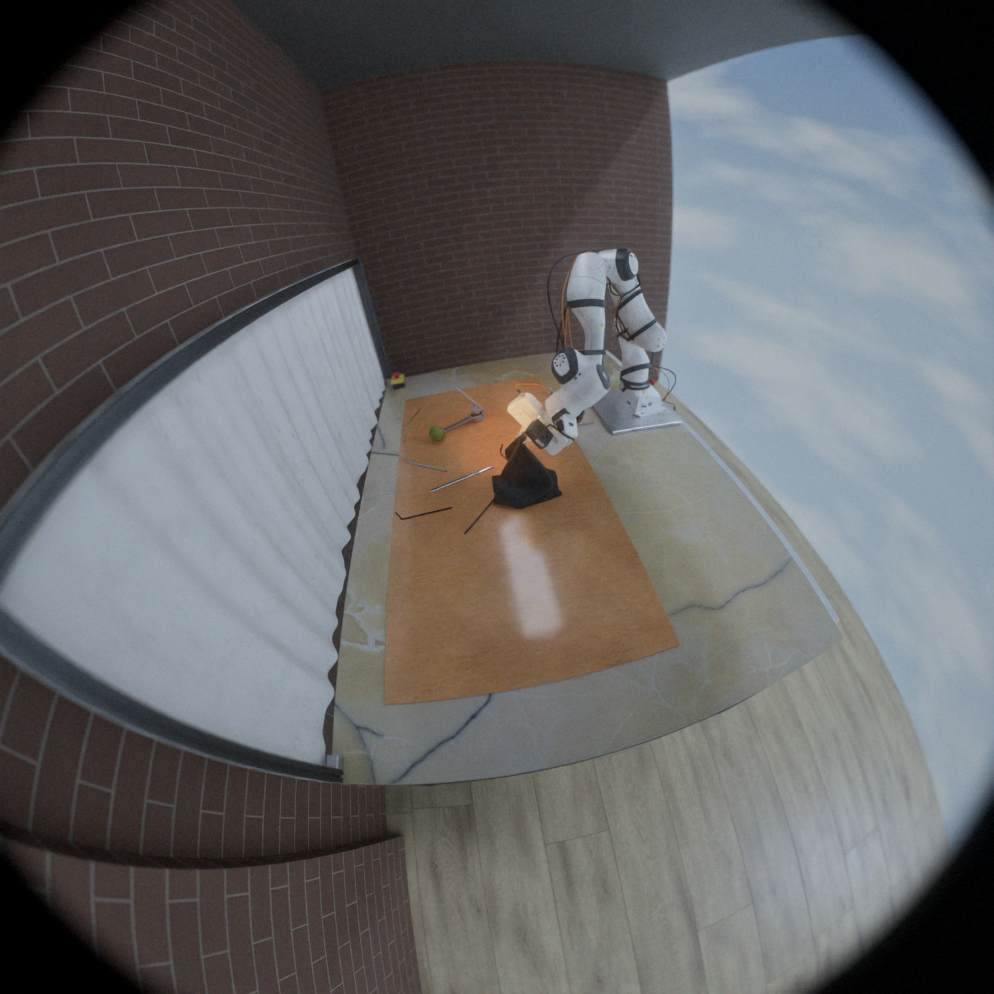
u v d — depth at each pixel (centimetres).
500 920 63.8
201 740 27.1
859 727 74.5
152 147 29.2
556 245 221.8
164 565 33.0
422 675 70.4
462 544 96.8
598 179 185.2
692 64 87.2
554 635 73.6
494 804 99.7
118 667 22.0
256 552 56.7
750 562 76.6
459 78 127.3
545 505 103.3
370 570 94.3
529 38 90.5
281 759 39.4
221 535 46.3
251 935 19.0
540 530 96.6
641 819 85.2
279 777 56.8
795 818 61.9
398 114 142.4
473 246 218.1
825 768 70.6
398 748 58.8
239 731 37.8
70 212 17.8
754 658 58.6
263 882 30.0
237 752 32.0
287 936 24.6
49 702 16.1
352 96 126.3
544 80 130.0
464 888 74.9
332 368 110.8
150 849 18.5
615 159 173.1
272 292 94.9
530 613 78.6
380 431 149.6
